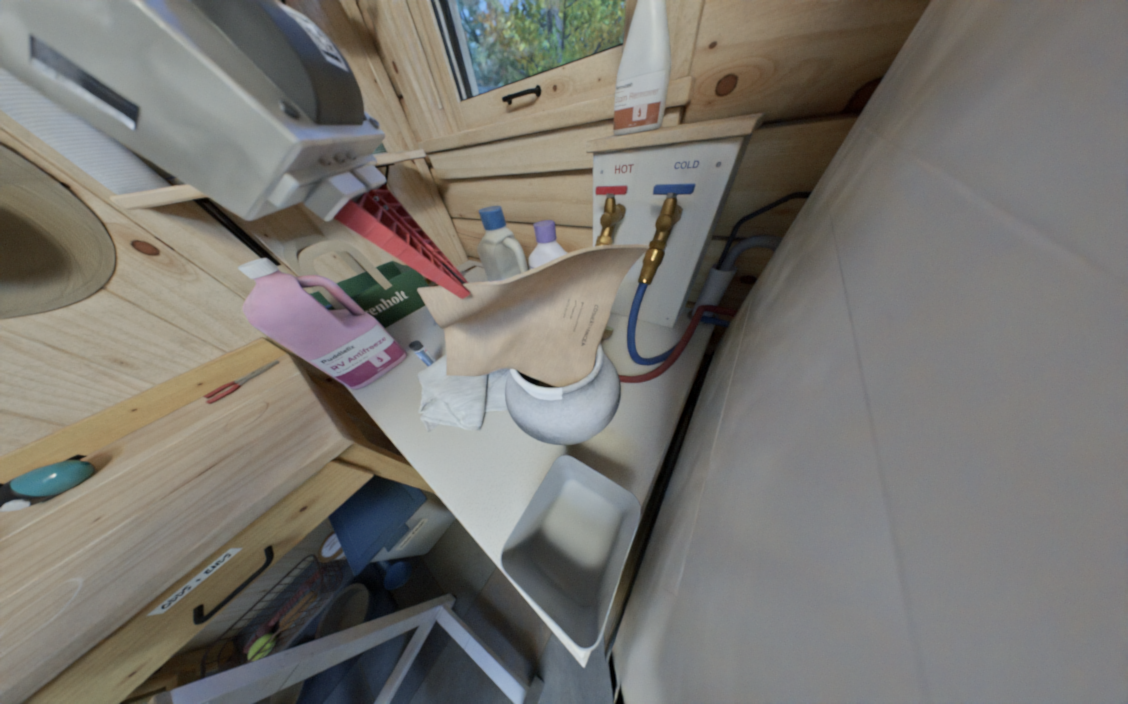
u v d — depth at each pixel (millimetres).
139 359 518
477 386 459
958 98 101
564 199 612
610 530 294
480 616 842
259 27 85
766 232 435
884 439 64
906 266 85
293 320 401
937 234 78
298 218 626
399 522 774
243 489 399
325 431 467
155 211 471
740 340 297
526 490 342
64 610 308
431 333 674
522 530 252
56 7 66
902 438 60
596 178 425
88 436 494
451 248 1000
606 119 435
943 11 156
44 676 280
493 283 207
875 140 165
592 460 361
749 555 98
